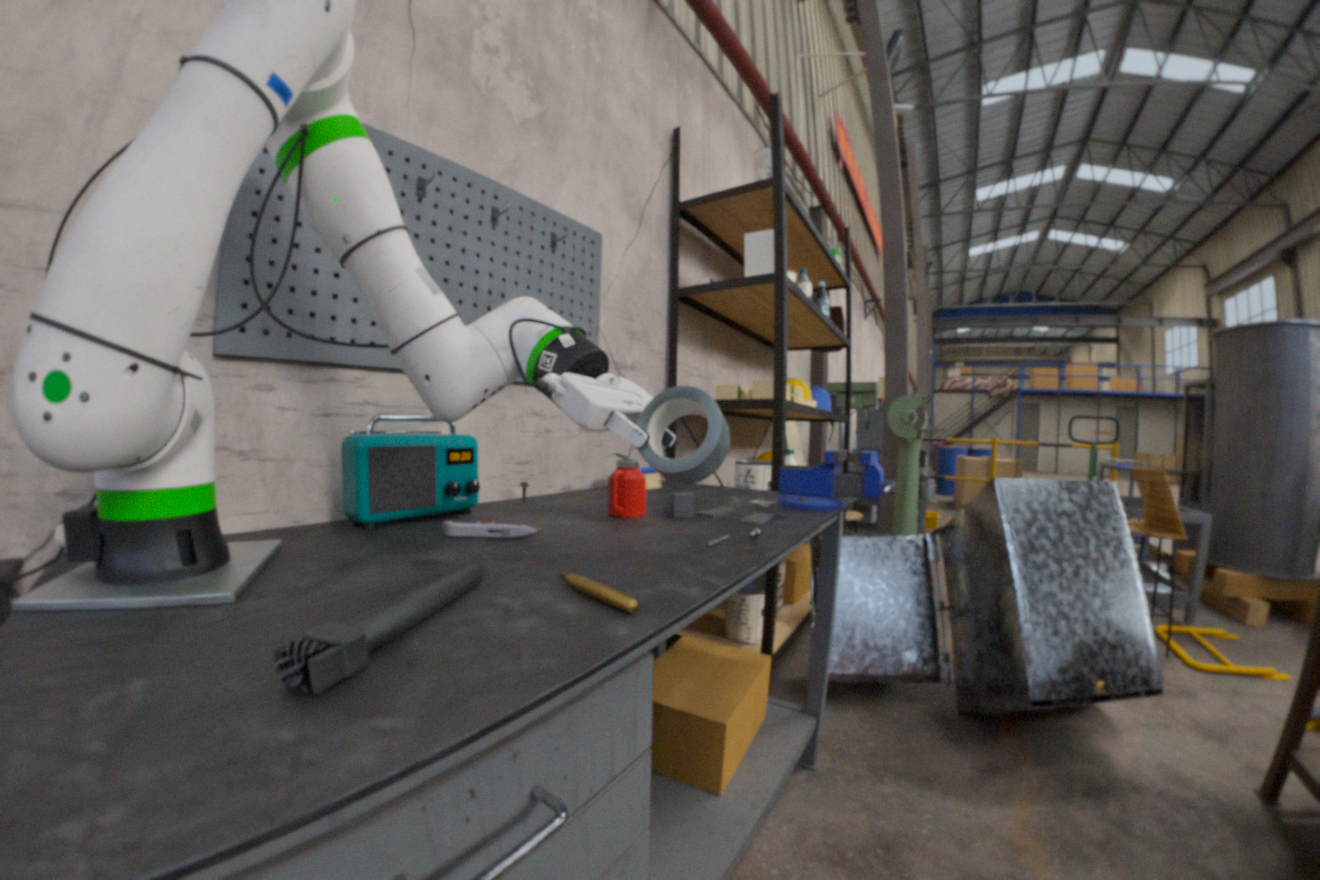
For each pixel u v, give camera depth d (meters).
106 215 0.193
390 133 0.742
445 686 0.269
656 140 1.491
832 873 0.838
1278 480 1.527
